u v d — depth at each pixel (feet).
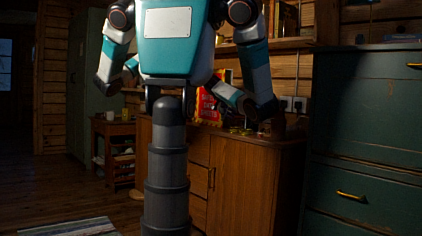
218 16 2.646
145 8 2.730
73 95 11.039
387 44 2.746
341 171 3.225
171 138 2.740
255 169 4.127
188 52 2.608
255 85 2.997
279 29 4.781
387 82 2.804
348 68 3.127
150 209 2.768
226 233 4.609
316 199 3.477
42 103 11.533
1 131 16.355
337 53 3.227
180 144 2.800
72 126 11.326
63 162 10.891
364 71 2.983
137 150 7.002
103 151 10.476
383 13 3.942
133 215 6.813
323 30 4.202
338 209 3.244
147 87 2.795
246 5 2.520
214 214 4.834
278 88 5.526
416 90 2.578
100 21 9.910
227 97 3.721
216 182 4.783
